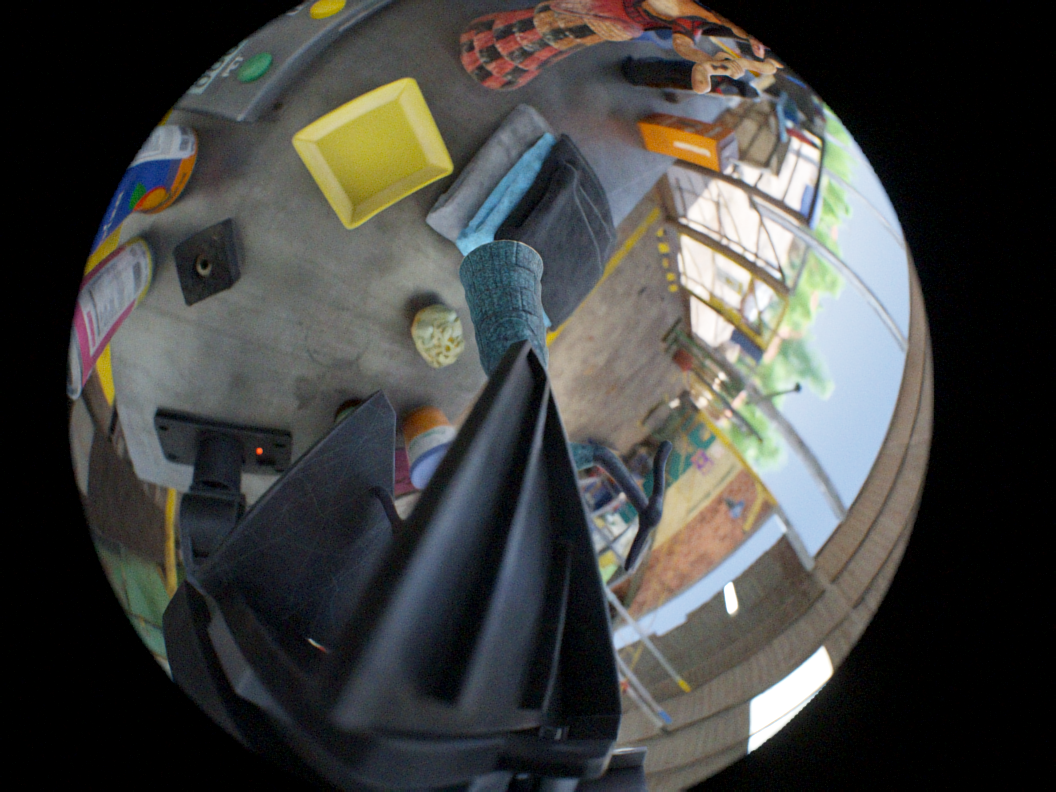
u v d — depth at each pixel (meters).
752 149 1.983
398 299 0.220
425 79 0.096
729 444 4.239
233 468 0.173
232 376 0.165
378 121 0.106
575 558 0.051
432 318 0.222
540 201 0.170
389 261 0.193
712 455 5.580
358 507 0.065
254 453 0.213
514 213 0.169
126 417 0.073
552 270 0.213
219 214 0.084
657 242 1.596
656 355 2.916
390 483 0.079
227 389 0.167
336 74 0.062
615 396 3.016
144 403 0.094
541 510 0.052
